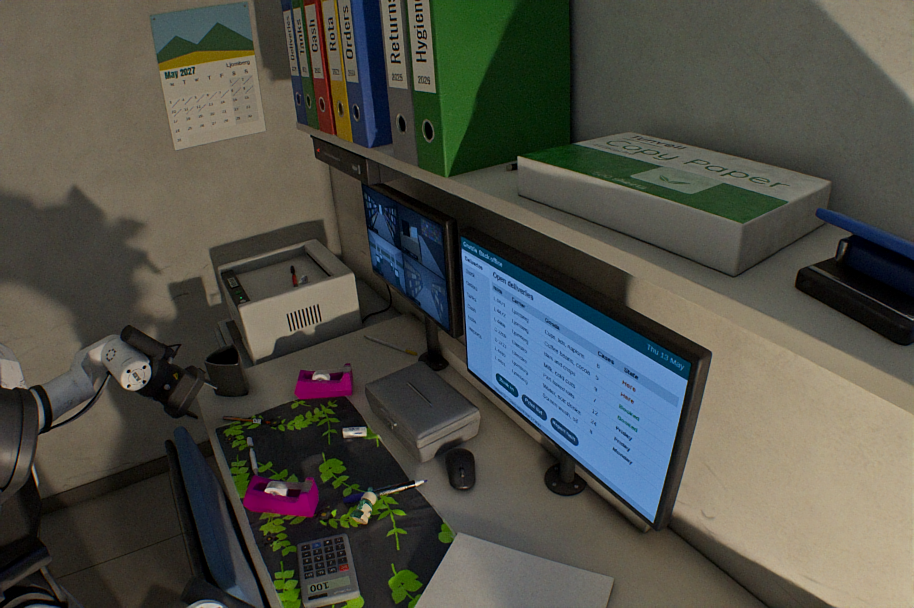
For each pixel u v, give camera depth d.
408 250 1.294
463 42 0.702
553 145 0.862
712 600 0.805
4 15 1.304
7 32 1.328
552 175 0.611
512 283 0.951
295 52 1.182
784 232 0.484
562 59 0.810
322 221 2.144
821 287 0.398
